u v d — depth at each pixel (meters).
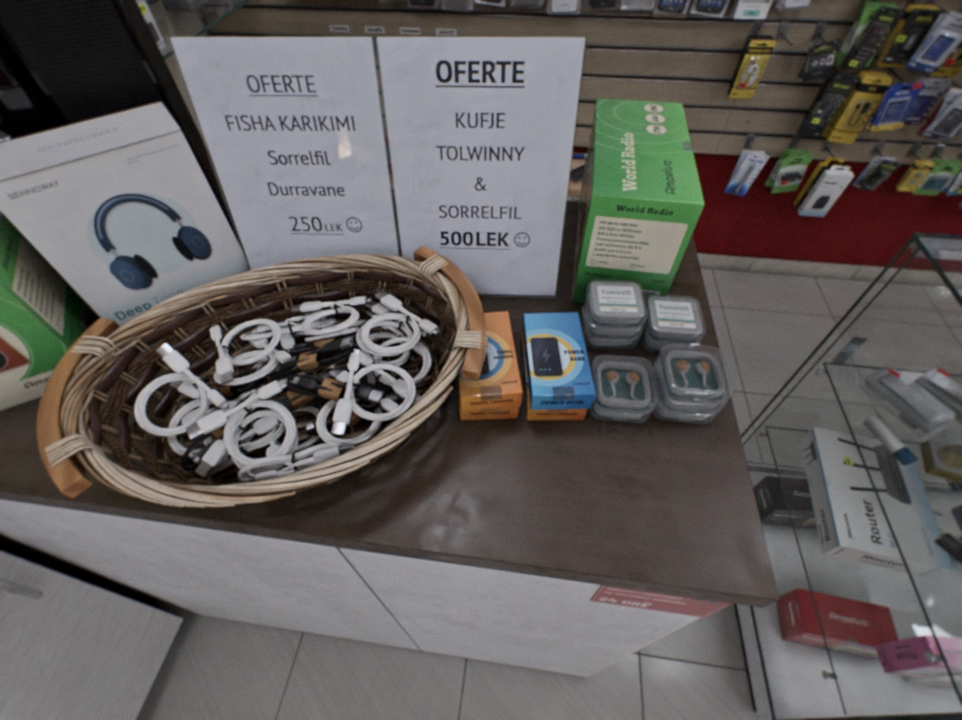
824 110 1.517
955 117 1.392
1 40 0.497
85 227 0.513
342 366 0.539
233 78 0.503
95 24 0.502
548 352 0.523
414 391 0.488
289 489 0.396
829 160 1.638
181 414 0.509
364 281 0.591
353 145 0.542
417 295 0.573
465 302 0.501
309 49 0.484
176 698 1.191
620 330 0.569
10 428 0.536
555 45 0.471
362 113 0.520
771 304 2.038
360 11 1.561
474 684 1.202
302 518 0.466
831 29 1.429
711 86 1.592
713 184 1.878
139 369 0.512
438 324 0.570
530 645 0.912
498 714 1.163
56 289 0.561
